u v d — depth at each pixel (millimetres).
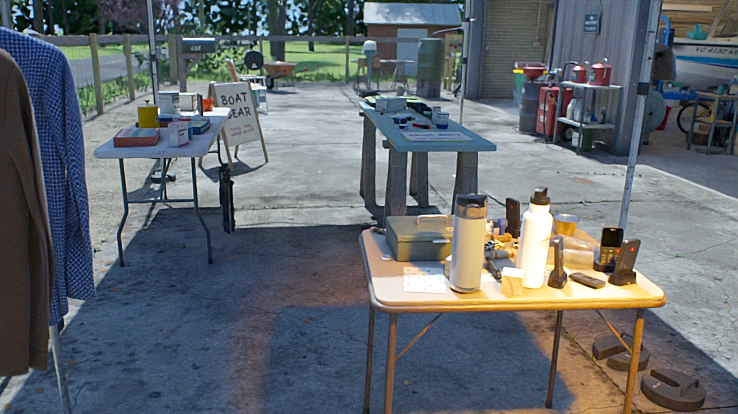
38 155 1017
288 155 6539
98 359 2409
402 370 2374
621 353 2422
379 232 1854
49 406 2095
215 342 2565
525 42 12527
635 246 1479
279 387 2245
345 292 3088
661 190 5288
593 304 1421
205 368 2363
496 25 12344
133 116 9336
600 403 2169
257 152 6679
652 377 2249
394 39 16245
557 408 2138
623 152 6774
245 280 3217
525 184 5420
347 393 2215
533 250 1435
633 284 1503
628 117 6652
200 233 3957
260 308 2892
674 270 3442
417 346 2561
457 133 3308
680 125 8415
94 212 4383
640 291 1461
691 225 4292
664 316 2863
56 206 1317
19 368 1089
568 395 2218
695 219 4439
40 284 1081
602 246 1576
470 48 12270
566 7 8041
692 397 2121
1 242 1016
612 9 6887
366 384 2052
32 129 990
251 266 3411
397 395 2207
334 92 13741
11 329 1062
